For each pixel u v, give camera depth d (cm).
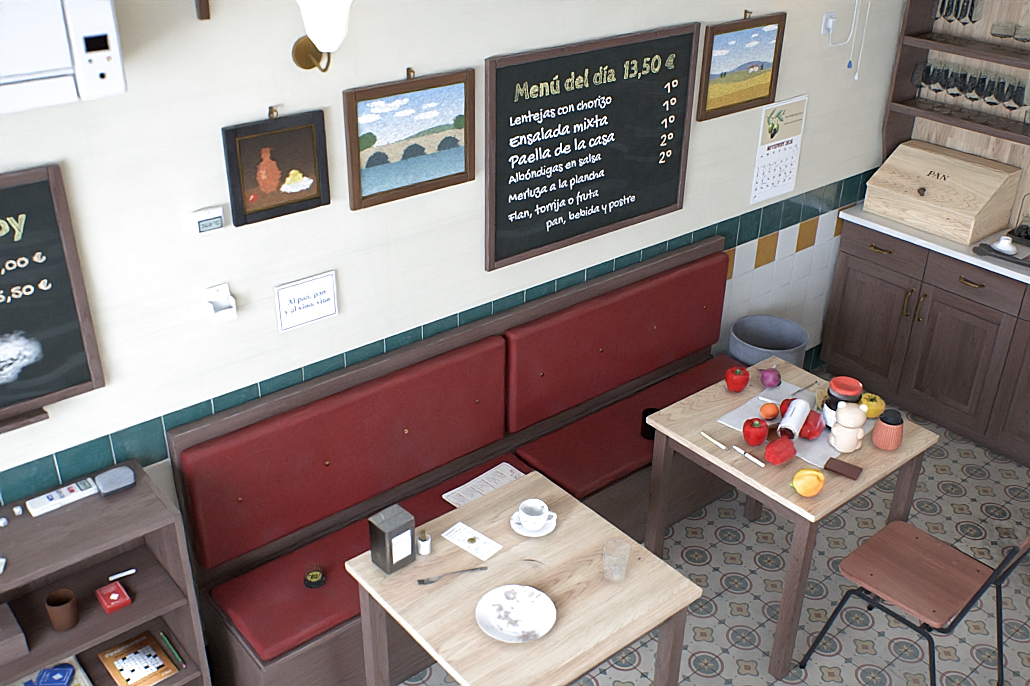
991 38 450.6
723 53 386.9
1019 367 440.1
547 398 383.5
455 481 360.4
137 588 285.0
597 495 363.3
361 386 326.5
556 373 381.3
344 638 309.3
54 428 272.1
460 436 360.4
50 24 213.7
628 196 382.8
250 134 273.2
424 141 312.4
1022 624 371.6
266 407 307.9
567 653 256.0
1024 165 456.0
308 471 321.1
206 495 299.2
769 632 365.7
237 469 302.9
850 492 316.9
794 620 332.5
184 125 263.4
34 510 265.5
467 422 360.0
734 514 424.7
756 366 384.7
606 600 272.9
